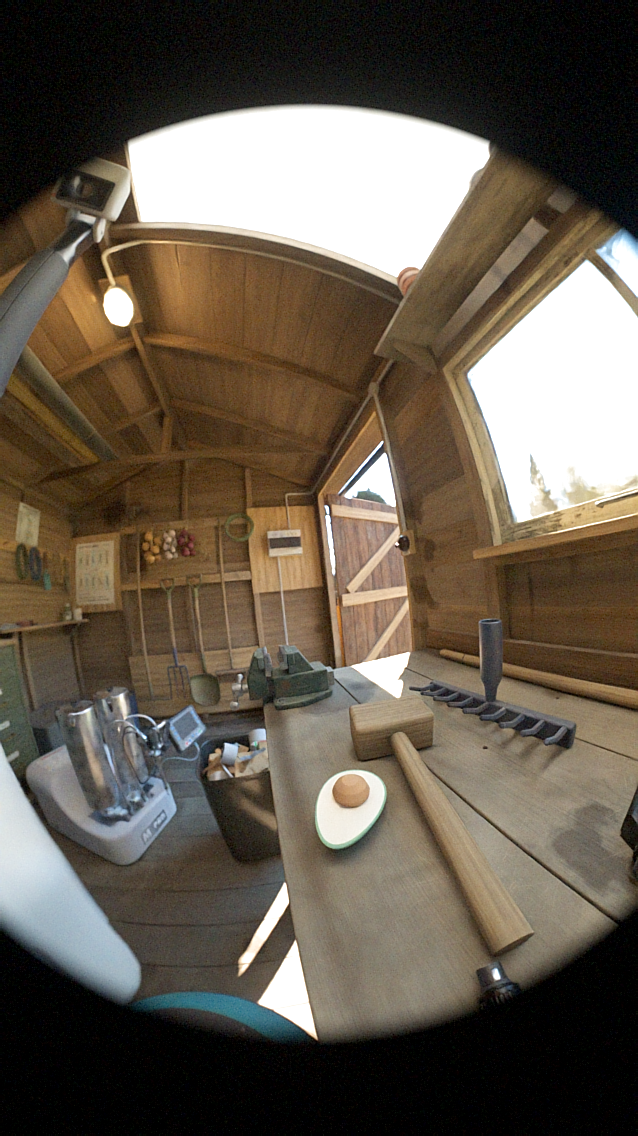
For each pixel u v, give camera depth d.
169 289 0.673
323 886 0.122
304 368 1.065
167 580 1.926
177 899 0.442
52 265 0.094
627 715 0.182
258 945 0.318
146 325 0.868
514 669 0.423
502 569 0.566
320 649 2.251
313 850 0.161
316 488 2.157
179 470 2.104
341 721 0.416
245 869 0.614
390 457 0.958
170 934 0.307
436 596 0.867
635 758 0.120
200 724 1.309
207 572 2.042
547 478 0.412
